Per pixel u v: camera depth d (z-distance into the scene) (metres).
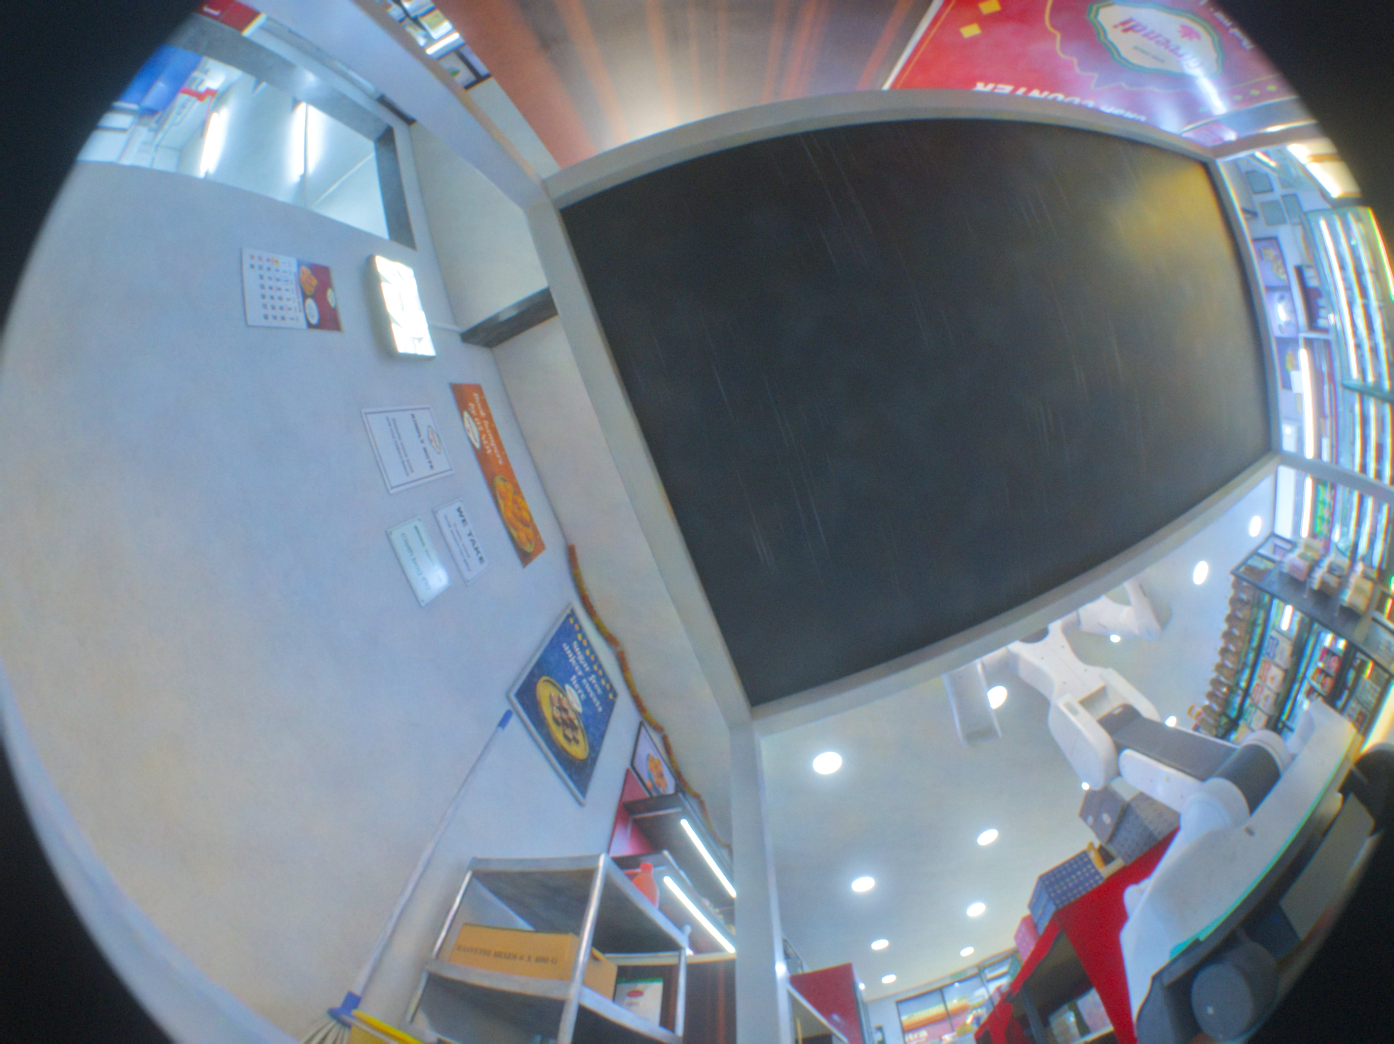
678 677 2.745
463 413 1.766
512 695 1.492
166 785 0.270
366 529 1.068
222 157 1.398
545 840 1.318
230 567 0.589
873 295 0.488
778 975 0.262
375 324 1.247
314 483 0.897
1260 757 0.256
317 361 0.949
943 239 0.459
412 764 0.939
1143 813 0.975
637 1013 0.731
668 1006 0.894
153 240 0.270
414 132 1.500
